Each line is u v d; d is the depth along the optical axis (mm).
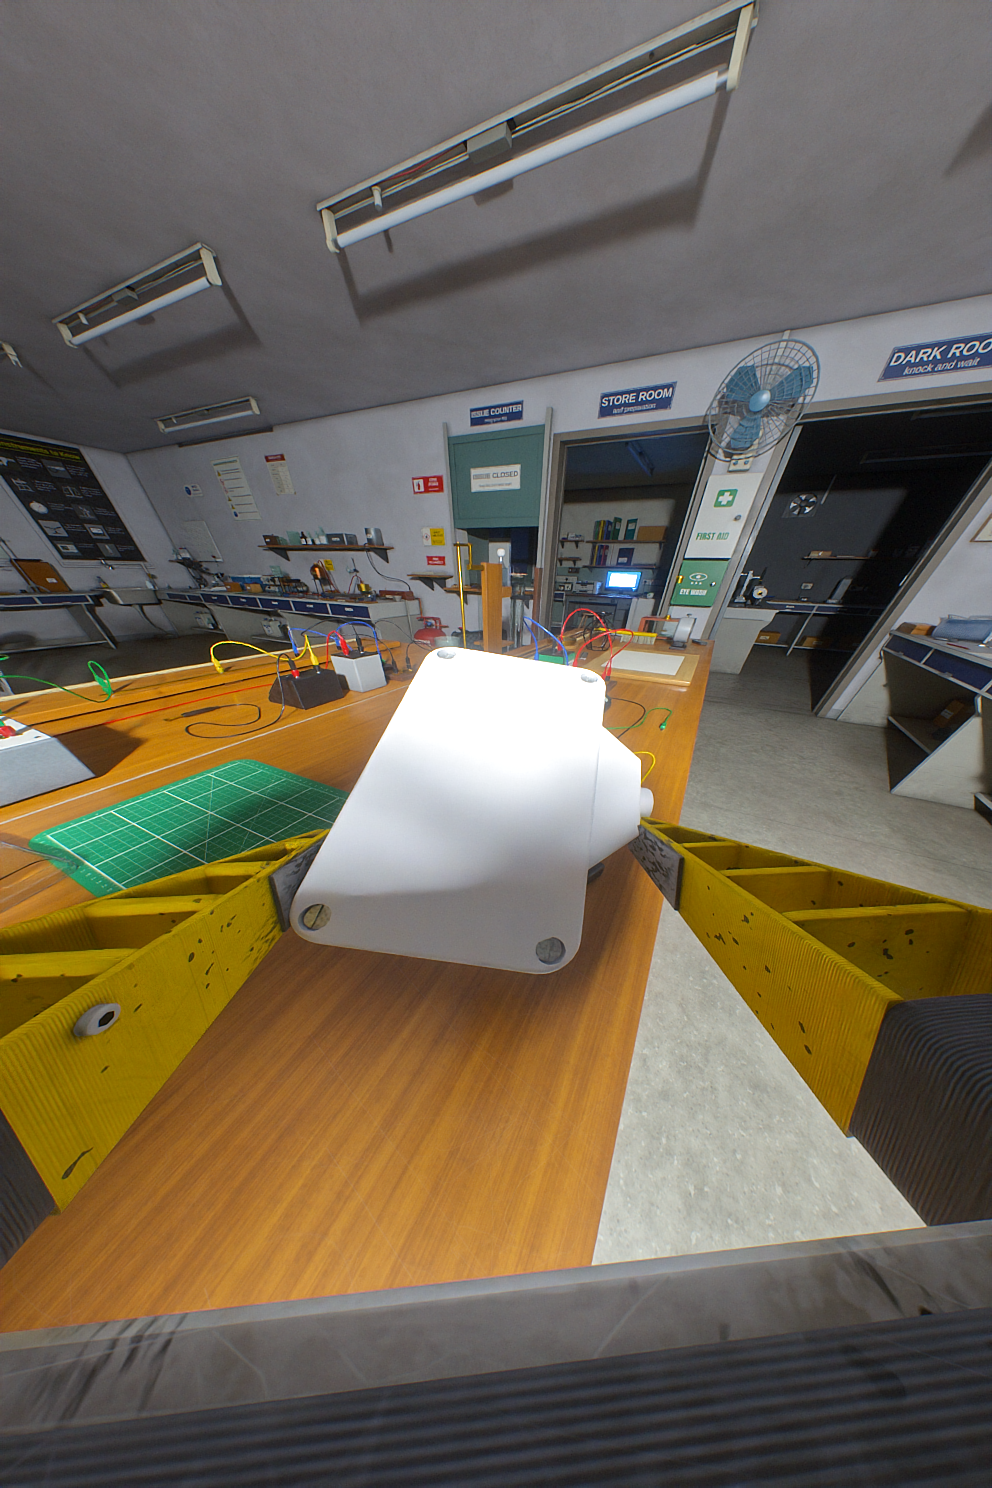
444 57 809
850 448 3137
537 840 90
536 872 85
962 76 816
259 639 4511
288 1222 156
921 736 2073
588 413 2134
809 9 726
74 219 1219
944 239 1204
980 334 1483
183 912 60
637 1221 553
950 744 1477
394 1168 170
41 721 606
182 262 1378
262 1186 164
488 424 2369
